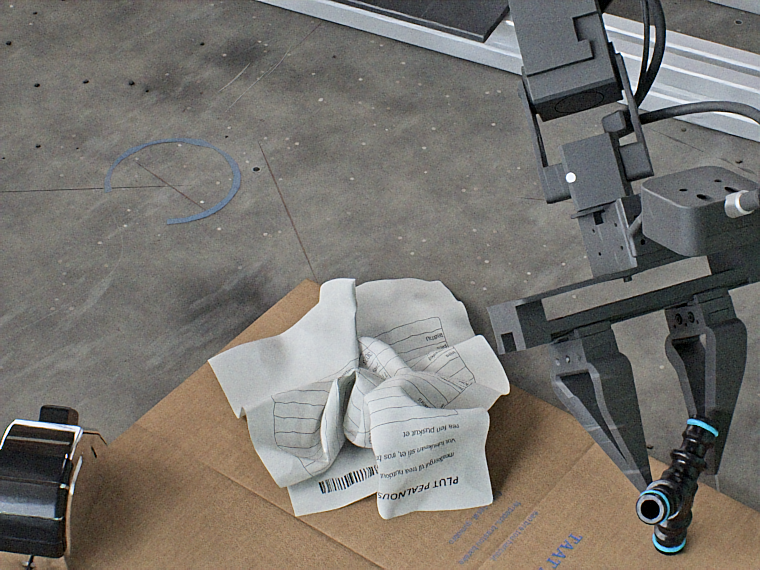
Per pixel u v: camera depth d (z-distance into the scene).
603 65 1.057
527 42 1.065
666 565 1.064
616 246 1.044
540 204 1.295
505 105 1.374
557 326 1.030
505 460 1.119
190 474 1.105
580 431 1.137
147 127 1.345
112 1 1.457
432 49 1.419
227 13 1.449
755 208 0.953
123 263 1.241
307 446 1.111
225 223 1.273
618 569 1.062
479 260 1.252
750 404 1.163
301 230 1.269
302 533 1.075
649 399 1.164
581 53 1.058
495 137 1.347
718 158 1.336
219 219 1.276
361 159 1.325
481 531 1.079
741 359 1.065
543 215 1.287
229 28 1.435
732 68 1.353
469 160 1.328
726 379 1.063
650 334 1.205
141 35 1.426
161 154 1.324
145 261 1.243
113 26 1.433
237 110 1.362
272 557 1.062
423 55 1.416
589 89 1.058
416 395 1.092
